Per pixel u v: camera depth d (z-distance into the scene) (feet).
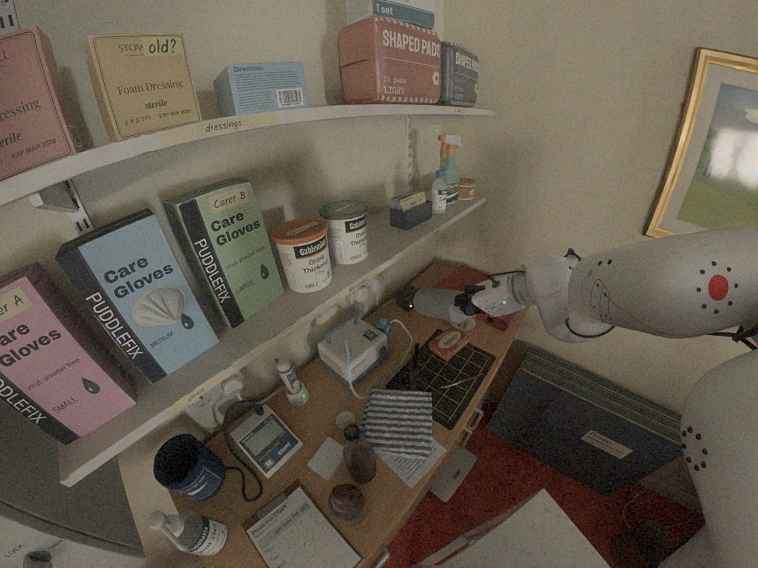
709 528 0.221
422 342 2.809
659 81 1.435
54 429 0.677
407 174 2.847
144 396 0.968
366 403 2.249
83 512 0.747
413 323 3.060
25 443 0.671
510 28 2.000
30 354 0.580
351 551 1.312
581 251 2.647
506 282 1.715
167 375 1.070
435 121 2.348
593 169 2.192
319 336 2.736
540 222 2.839
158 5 0.816
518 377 3.382
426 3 1.364
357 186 2.386
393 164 2.654
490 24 2.088
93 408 0.792
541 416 3.387
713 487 0.219
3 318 0.495
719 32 0.920
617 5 1.328
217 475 1.599
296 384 2.116
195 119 0.823
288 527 1.428
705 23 0.958
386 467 1.781
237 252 1.227
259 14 1.181
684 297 0.410
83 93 0.770
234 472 1.737
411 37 1.381
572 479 3.482
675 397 2.373
